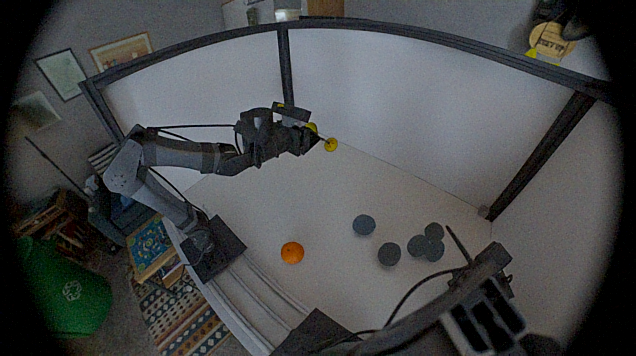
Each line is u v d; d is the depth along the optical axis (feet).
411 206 2.195
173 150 1.020
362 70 2.225
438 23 3.513
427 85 1.790
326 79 2.670
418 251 1.603
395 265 1.678
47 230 2.892
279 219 2.161
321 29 2.191
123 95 1.344
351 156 2.932
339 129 3.079
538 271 0.757
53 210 2.831
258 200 2.370
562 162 0.888
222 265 1.613
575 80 0.708
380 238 1.923
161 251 3.146
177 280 3.907
